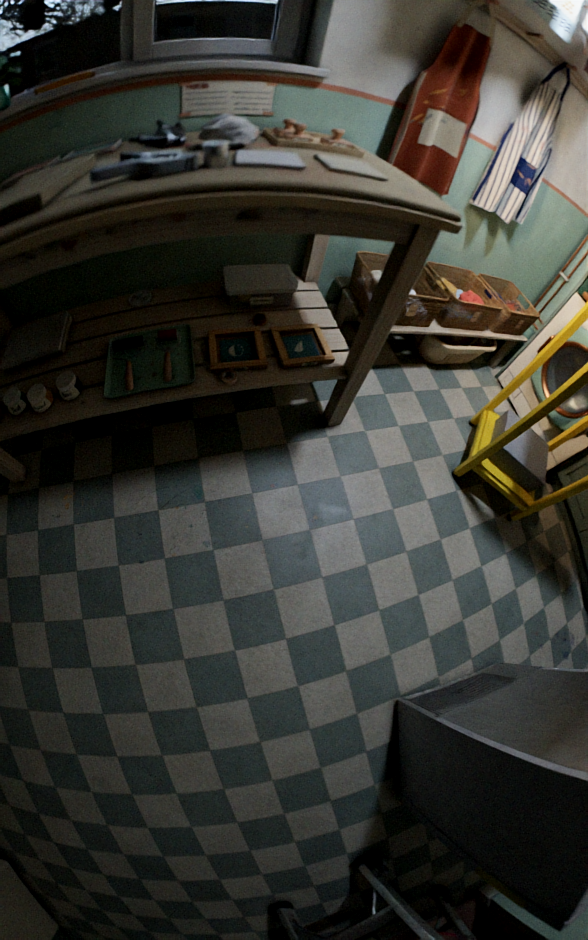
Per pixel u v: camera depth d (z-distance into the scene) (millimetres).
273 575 976
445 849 523
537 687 562
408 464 1201
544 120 385
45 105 281
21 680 683
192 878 432
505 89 342
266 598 945
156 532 980
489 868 185
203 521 1017
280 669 858
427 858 507
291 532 1040
